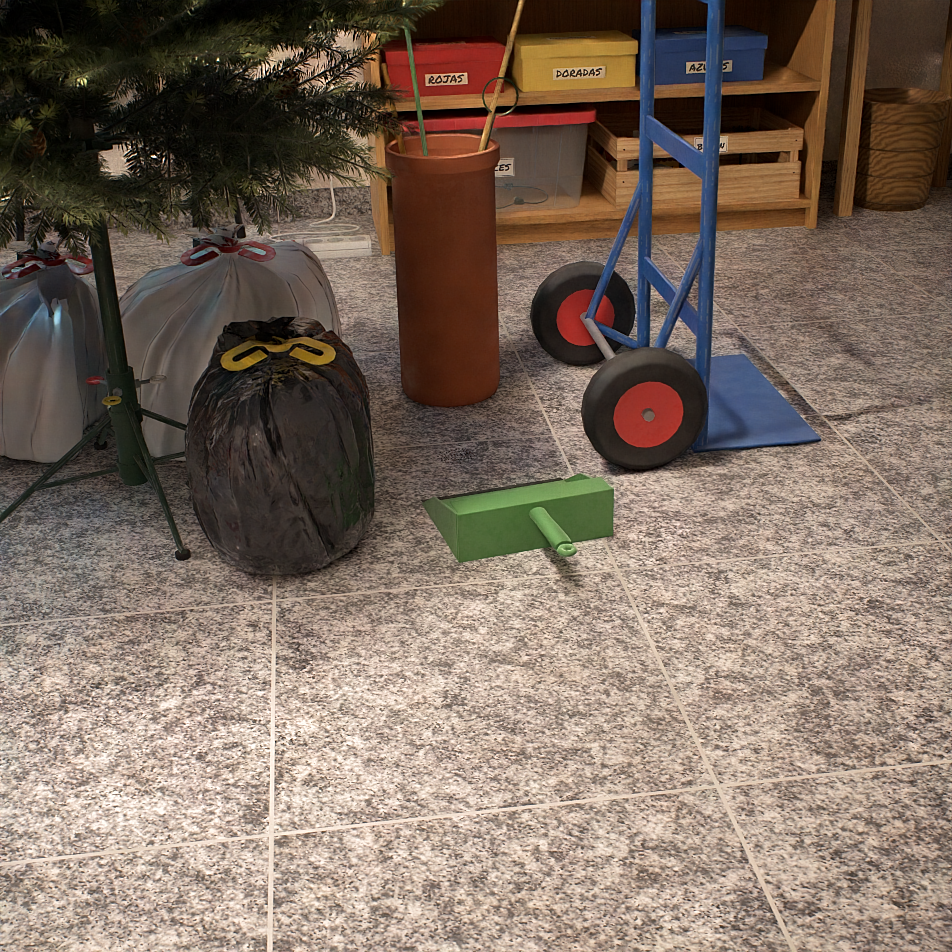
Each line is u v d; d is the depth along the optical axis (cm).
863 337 259.4
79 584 179.0
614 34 324.8
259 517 172.3
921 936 118.0
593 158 346.2
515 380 243.2
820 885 124.1
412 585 176.5
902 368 243.8
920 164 339.5
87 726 149.7
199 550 186.9
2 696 155.5
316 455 172.1
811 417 224.3
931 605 168.6
